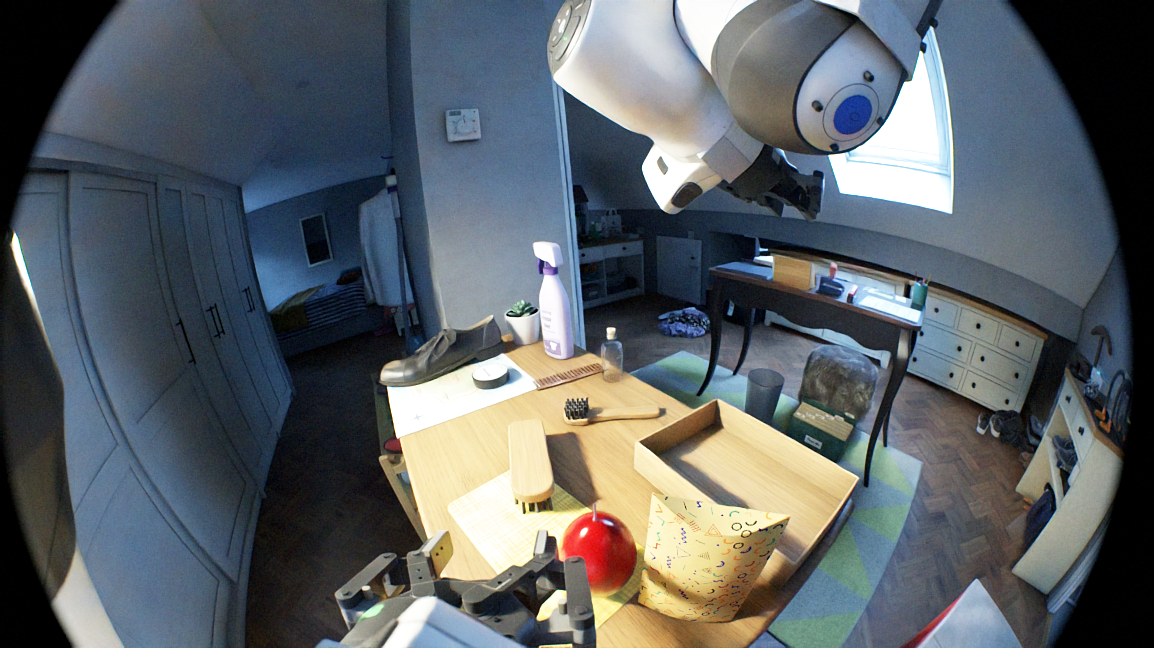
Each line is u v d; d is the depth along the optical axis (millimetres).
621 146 2891
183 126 682
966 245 1140
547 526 362
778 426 1721
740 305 1674
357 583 144
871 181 1587
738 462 410
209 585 651
